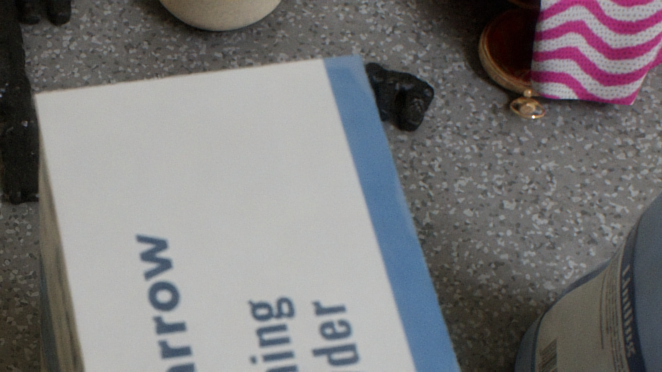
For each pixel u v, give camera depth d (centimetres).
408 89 57.8
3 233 54.7
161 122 30.4
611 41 56.0
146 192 29.6
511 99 58.6
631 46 55.8
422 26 60.2
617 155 57.5
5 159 55.6
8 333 52.8
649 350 39.6
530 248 55.3
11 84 56.9
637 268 41.0
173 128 30.4
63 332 33.4
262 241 29.1
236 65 58.9
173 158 30.0
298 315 28.4
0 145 55.9
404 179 56.6
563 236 55.6
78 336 28.0
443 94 58.6
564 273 54.8
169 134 30.3
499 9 60.7
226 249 29.0
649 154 57.5
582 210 56.2
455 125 57.9
